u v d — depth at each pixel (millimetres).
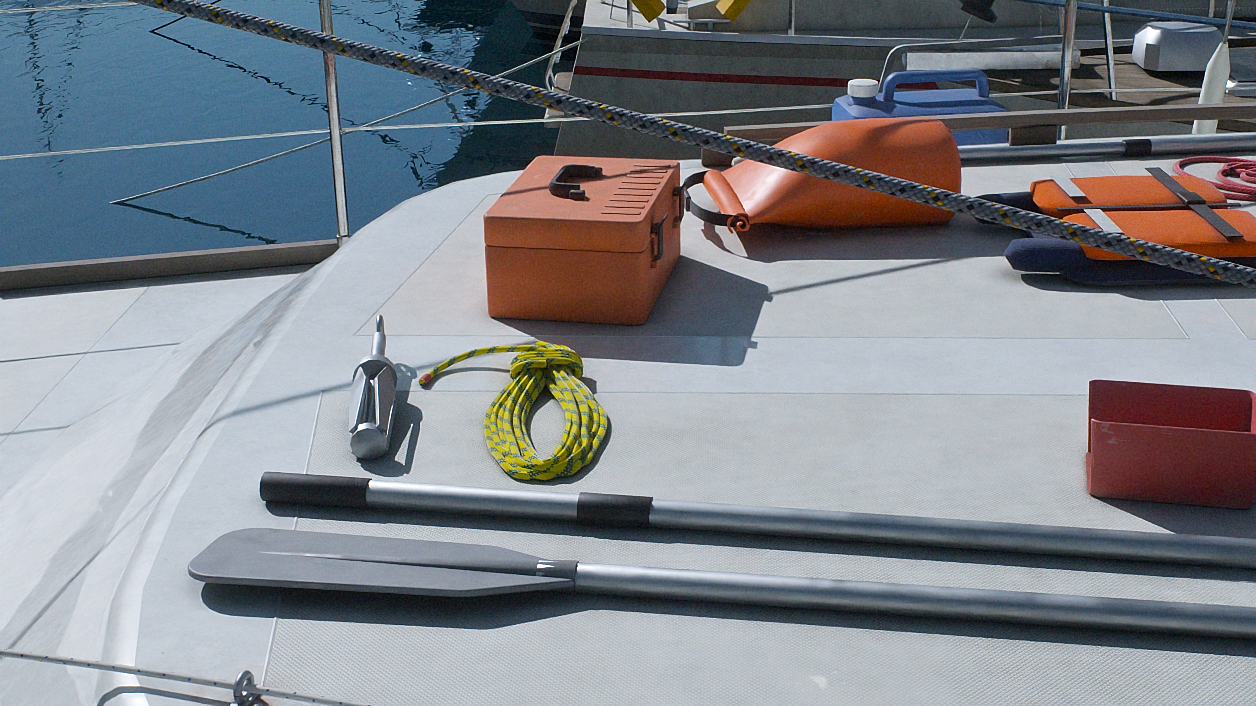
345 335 2387
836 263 2648
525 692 1534
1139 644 1594
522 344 2344
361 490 1864
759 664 1572
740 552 1774
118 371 3149
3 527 2474
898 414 2101
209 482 1951
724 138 997
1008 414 2095
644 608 1670
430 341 2360
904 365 2250
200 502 1903
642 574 1676
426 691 1538
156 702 1528
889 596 1635
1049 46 5927
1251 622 1581
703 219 2735
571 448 1991
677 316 2437
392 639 1623
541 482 1937
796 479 1934
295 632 1638
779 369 2244
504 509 1840
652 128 1006
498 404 2120
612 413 2117
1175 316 2406
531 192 2491
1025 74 5836
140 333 3333
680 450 2012
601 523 1827
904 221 2796
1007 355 2278
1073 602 1610
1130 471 1856
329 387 2210
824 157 2740
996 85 5777
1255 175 3054
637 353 2305
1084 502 1869
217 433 2080
